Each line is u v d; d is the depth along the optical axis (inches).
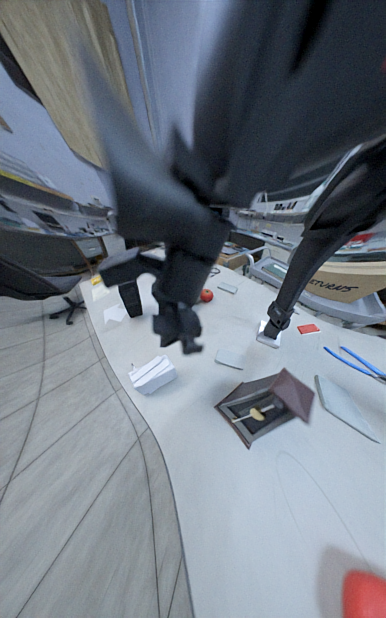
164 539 22.90
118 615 21.56
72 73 75.78
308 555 7.94
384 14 3.30
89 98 2.30
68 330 52.61
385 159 6.72
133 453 27.04
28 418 32.82
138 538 23.07
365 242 56.37
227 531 7.81
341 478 9.36
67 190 80.54
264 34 2.58
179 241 4.41
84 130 78.97
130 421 30.65
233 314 21.19
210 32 3.06
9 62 70.66
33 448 29.61
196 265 5.16
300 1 2.49
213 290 25.46
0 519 26.00
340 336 18.07
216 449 9.21
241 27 2.47
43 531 24.61
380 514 9.03
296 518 8.29
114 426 29.92
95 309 21.41
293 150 3.51
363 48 3.37
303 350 16.11
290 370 14.11
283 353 15.99
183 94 84.80
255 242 94.14
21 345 47.50
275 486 8.62
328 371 14.03
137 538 23.08
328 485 9.08
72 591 22.43
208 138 3.33
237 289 25.39
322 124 3.66
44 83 72.53
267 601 7.39
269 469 8.91
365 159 7.16
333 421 11.03
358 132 4.28
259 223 82.16
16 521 25.56
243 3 2.45
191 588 7.33
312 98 3.21
